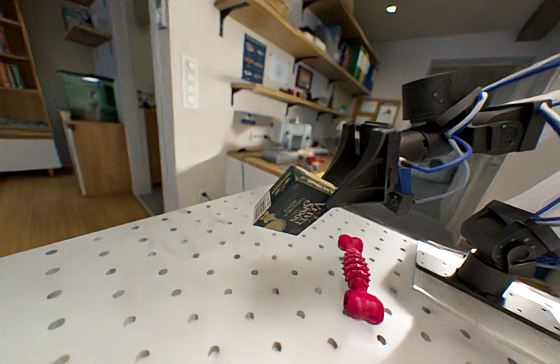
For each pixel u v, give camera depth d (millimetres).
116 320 214
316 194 239
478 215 328
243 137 1430
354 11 1911
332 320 255
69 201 1632
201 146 1188
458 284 335
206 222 419
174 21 880
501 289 307
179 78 972
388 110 2513
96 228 1377
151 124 1893
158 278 272
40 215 1411
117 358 184
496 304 306
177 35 906
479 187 1978
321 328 242
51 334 193
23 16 1778
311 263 351
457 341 255
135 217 1571
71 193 1753
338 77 1964
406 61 2316
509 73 2729
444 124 234
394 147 210
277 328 234
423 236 2074
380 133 203
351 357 217
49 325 200
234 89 1213
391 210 305
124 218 1536
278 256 354
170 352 195
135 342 198
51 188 1778
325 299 284
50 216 1418
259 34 1231
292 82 1661
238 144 1415
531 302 322
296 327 239
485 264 312
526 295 350
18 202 1510
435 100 234
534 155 1546
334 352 219
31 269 254
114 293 243
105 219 1487
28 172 1995
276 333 228
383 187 232
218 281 283
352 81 2030
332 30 1566
